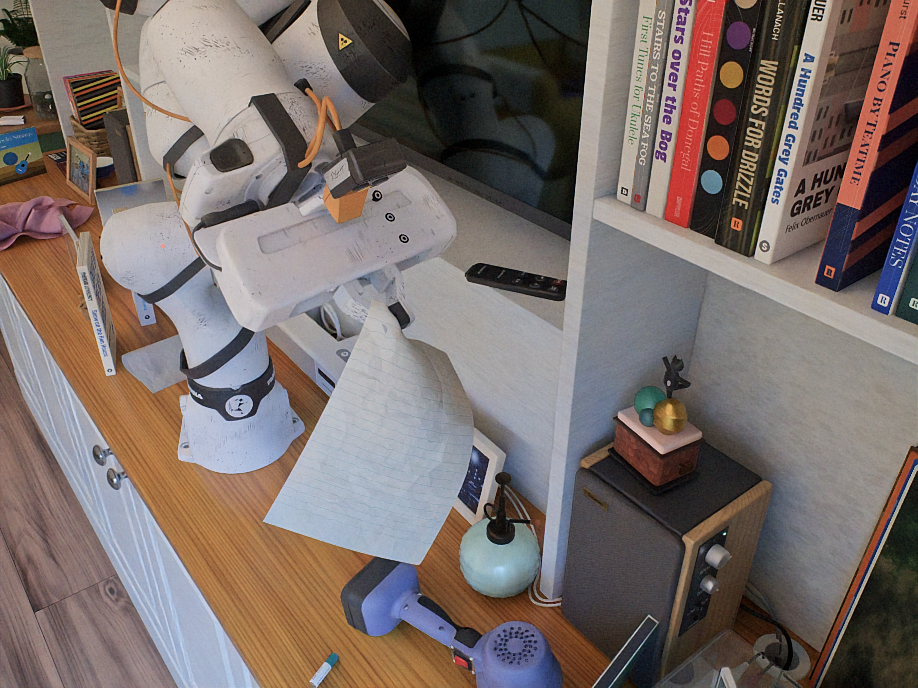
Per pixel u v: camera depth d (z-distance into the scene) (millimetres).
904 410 740
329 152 634
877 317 532
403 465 655
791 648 902
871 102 499
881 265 587
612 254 749
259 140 588
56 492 2193
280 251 575
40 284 1637
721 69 577
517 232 985
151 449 1207
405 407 629
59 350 1432
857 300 551
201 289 1030
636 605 825
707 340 900
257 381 1118
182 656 1493
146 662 1750
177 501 1115
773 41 533
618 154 693
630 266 775
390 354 606
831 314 553
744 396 884
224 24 616
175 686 1702
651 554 778
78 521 2103
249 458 1160
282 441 1197
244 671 1041
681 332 889
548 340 966
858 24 527
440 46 929
